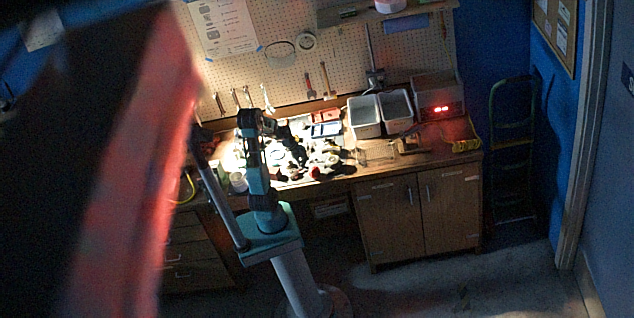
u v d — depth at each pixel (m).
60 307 0.212
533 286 3.080
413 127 2.763
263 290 3.491
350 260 3.529
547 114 2.919
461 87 2.817
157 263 0.325
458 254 3.380
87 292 0.237
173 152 0.394
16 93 3.046
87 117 0.315
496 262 3.269
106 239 0.266
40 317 0.207
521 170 3.665
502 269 3.222
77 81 0.355
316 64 3.012
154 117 0.358
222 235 3.290
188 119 0.430
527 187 3.312
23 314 0.210
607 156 2.304
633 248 2.113
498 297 3.087
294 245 2.588
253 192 2.498
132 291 0.275
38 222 0.253
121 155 0.301
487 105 3.276
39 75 0.381
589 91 2.211
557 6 2.359
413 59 3.010
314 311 3.060
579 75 2.301
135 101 0.331
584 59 2.158
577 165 2.527
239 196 2.858
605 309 2.533
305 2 2.753
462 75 3.123
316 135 3.078
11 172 0.292
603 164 2.370
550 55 2.658
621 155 2.136
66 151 0.294
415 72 3.069
